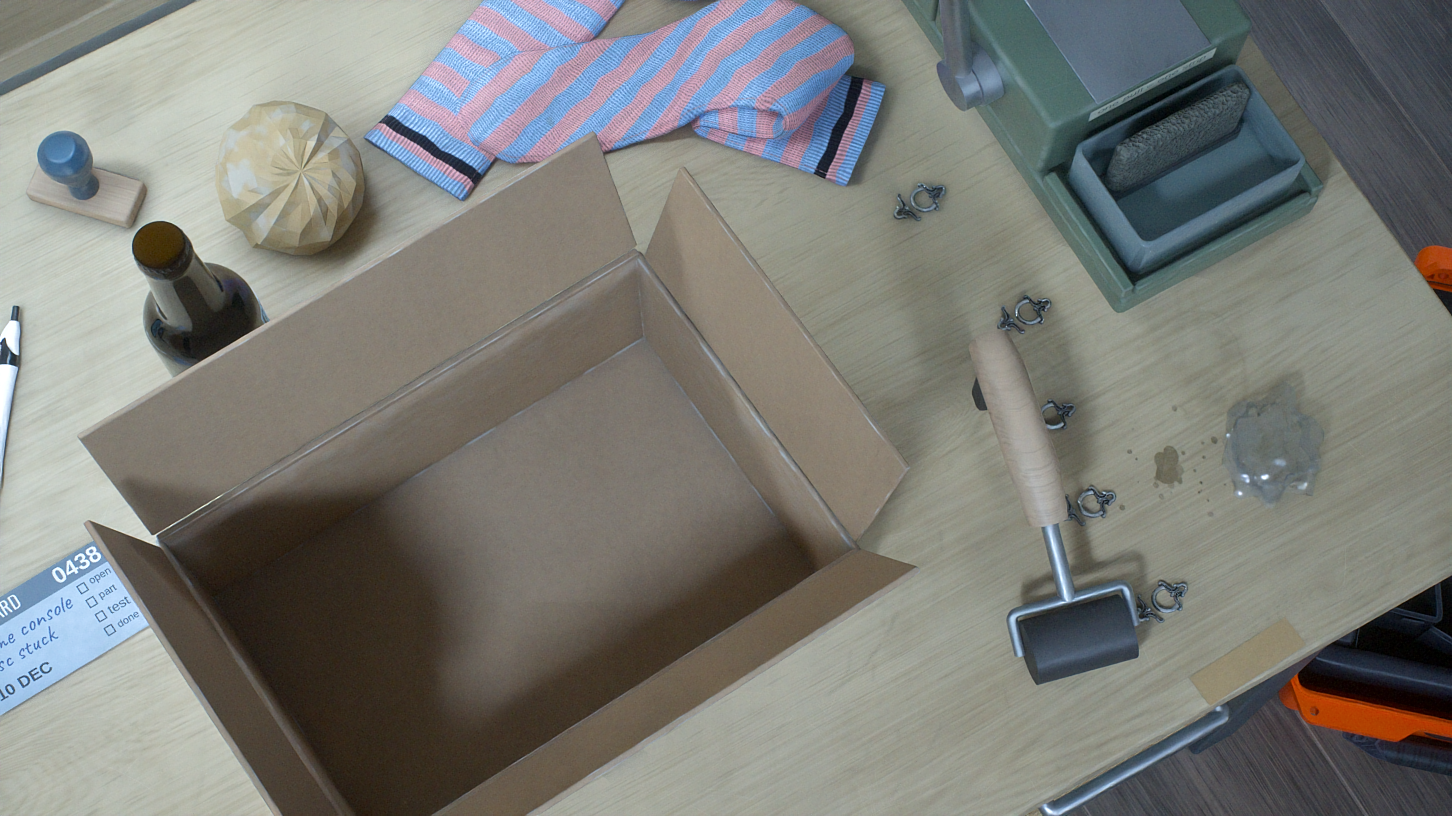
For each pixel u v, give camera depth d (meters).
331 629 1.408
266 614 1.410
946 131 1.498
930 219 1.482
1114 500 1.432
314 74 1.506
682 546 1.422
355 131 1.496
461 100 1.485
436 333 1.293
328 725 1.393
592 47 1.500
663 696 1.224
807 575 1.417
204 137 1.495
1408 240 2.396
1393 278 1.473
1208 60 1.425
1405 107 2.434
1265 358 1.458
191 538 1.311
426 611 1.411
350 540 1.422
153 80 1.505
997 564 1.424
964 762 1.392
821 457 1.275
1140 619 1.413
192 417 1.239
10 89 1.545
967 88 1.419
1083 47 1.404
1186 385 1.454
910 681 1.405
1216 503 1.434
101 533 1.203
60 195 1.468
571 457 1.436
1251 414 1.449
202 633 1.248
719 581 1.416
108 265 1.472
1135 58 1.402
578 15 1.509
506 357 1.352
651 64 1.499
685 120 1.480
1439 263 2.032
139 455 1.238
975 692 1.403
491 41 1.504
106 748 1.393
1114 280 1.427
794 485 1.325
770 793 1.387
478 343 1.318
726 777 1.389
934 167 1.491
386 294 1.252
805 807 1.385
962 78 1.418
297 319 1.231
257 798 1.385
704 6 1.520
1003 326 1.463
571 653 1.404
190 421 1.240
